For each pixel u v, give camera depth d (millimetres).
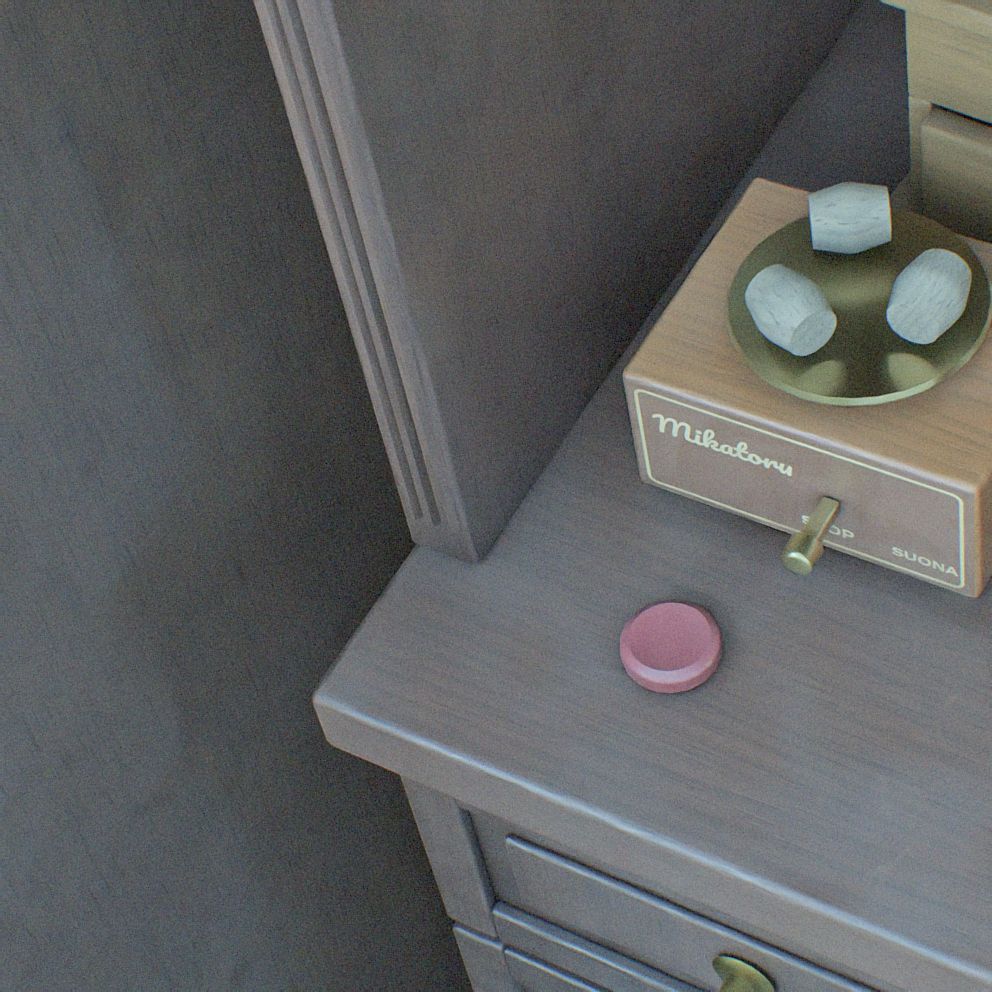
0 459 775
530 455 831
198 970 995
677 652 780
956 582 776
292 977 1072
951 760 752
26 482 791
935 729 760
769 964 808
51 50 734
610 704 783
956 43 810
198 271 838
